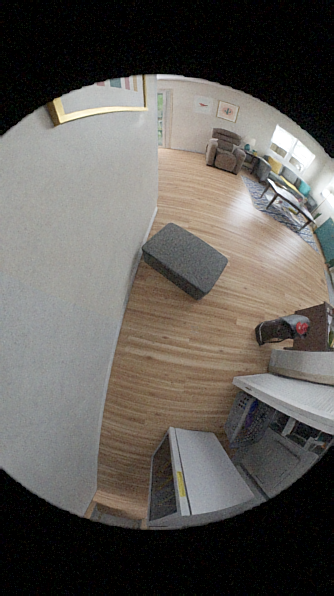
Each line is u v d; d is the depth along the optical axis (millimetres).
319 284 1117
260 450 500
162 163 1707
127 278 965
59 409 329
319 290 1093
